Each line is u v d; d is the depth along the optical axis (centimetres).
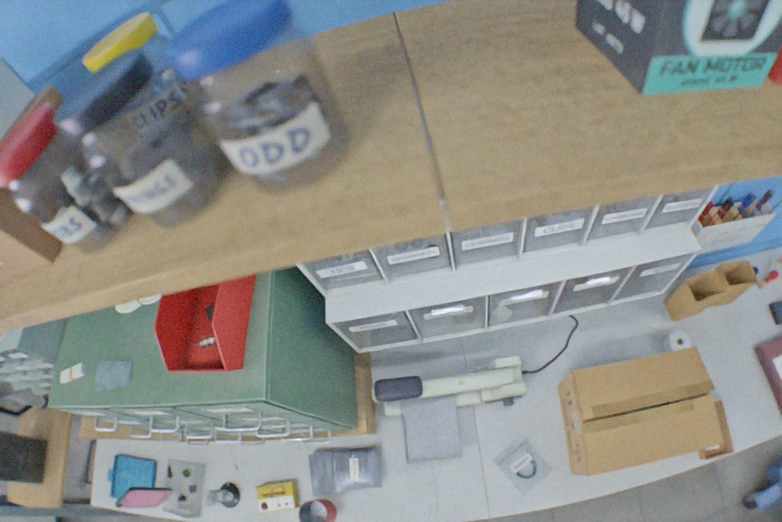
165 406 47.7
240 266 19.1
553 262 51.9
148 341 51.8
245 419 56.5
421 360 90.9
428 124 20.0
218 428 66.7
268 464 85.4
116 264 20.7
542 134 18.0
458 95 20.8
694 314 78.2
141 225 21.9
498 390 74.7
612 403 61.0
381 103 21.9
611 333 82.9
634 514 123.4
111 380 49.9
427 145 19.2
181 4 25.4
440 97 21.1
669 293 83.5
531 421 78.0
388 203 17.8
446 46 24.0
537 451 74.5
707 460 60.7
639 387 61.3
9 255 21.5
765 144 14.7
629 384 62.2
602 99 18.4
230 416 53.8
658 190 16.4
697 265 84.6
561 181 16.3
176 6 25.5
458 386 74.5
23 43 23.4
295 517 77.6
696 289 79.3
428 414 78.7
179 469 88.6
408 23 27.2
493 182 17.1
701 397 57.4
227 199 20.8
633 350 79.5
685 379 59.2
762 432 61.1
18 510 67.9
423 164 18.5
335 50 27.2
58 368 54.0
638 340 80.3
